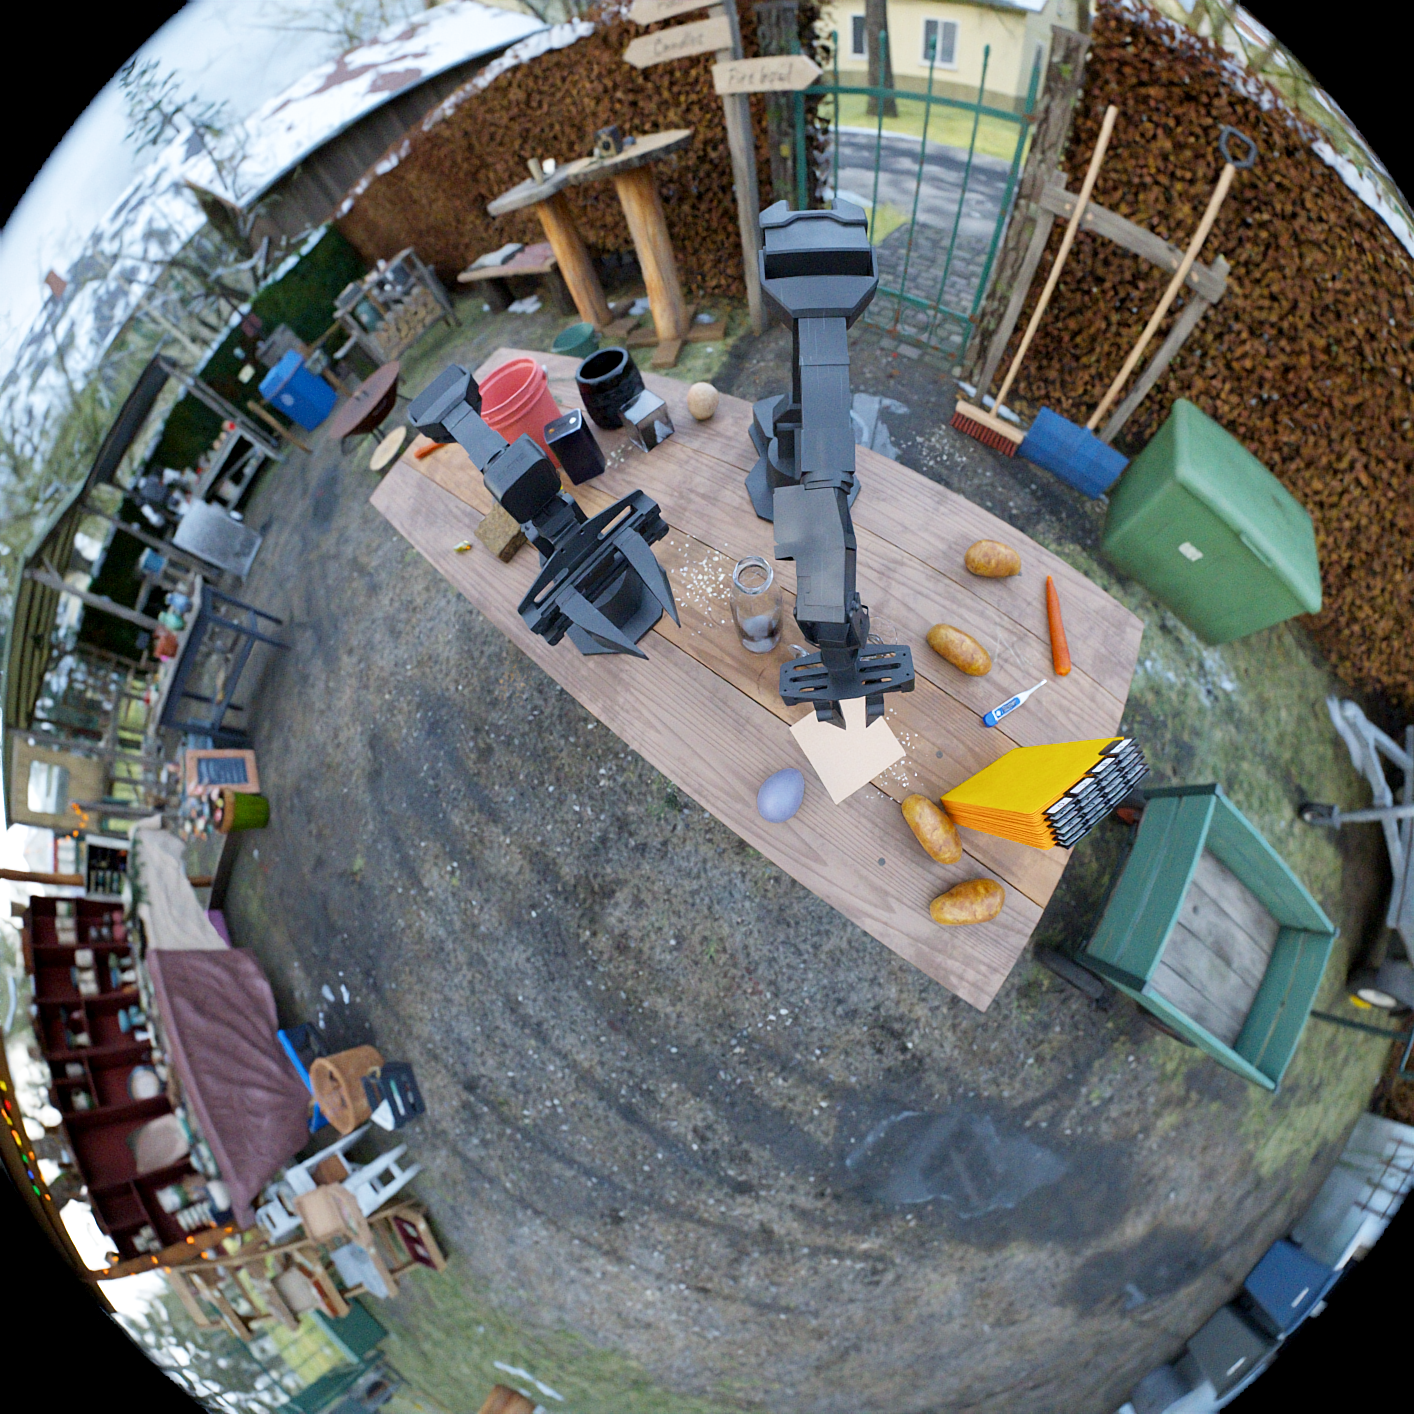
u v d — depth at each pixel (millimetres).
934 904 445
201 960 1029
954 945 444
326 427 3058
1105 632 493
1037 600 529
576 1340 718
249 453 3199
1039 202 610
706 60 798
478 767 1502
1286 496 571
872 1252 762
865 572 594
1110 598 502
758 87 669
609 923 1261
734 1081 1054
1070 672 494
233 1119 633
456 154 1453
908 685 372
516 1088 1149
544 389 645
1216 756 935
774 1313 717
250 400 2952
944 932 452
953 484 1416
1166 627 1096
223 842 1676
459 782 1504
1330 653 749
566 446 659
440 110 1077
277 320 2696
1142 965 525
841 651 352
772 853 523
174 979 825
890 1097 948
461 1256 914
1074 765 313
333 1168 844
